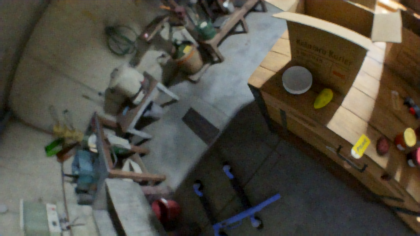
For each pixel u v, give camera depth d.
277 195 1.130
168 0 1.239
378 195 0.486
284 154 1.292
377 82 0.397
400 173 0.263
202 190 1.555
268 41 1.765
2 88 0.503
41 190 0.755
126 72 1.488
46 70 1.026
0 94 0.489
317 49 0.394
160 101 2.394
